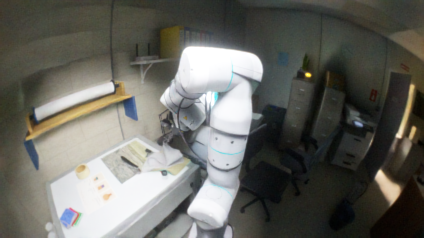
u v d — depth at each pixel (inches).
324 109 77.21
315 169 84.19
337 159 79.24
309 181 75.17
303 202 62.21
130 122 50.44
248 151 54.38
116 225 19.65
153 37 47.79
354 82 76.84
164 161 36.92
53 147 26.27
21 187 14.65
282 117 104.12
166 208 28.72
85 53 29.38
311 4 63.60
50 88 22.95
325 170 82.07
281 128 108.81
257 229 52.18
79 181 26.39
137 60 41.99
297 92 85.04
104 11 28.65
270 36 102.97
